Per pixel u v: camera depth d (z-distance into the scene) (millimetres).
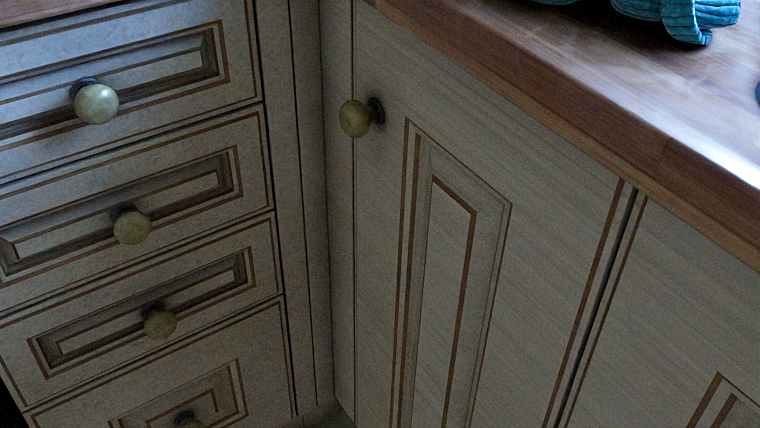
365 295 854
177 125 672
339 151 770
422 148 636
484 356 661
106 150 651
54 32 558
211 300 837
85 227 677
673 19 415
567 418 585
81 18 564
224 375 945
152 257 750
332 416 1272
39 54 560
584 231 480
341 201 816
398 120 635
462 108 547
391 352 850
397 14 520
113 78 607
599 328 508
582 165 459
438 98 569
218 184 740
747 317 393
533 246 535
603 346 508
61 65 578
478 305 656
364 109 639
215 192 755
